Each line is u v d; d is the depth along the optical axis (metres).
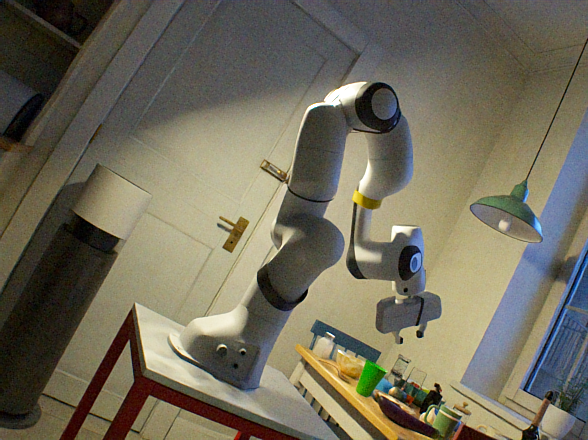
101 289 1.976
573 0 2.243
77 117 1.872
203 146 2.125
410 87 2.550
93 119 1.899
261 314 1.033
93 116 1.898
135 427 2.062
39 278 1.624
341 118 1.091
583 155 2.370
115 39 1.931
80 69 1.825
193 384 0.843
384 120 1.080
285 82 2.264
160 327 1.079
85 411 1.097
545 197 2.293
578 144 2.348
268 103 2.237
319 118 1.072
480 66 2.741
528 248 2.240
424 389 2.039
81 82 1.887
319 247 0.997
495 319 2.182
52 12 1.637
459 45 2.670
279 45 2.239
